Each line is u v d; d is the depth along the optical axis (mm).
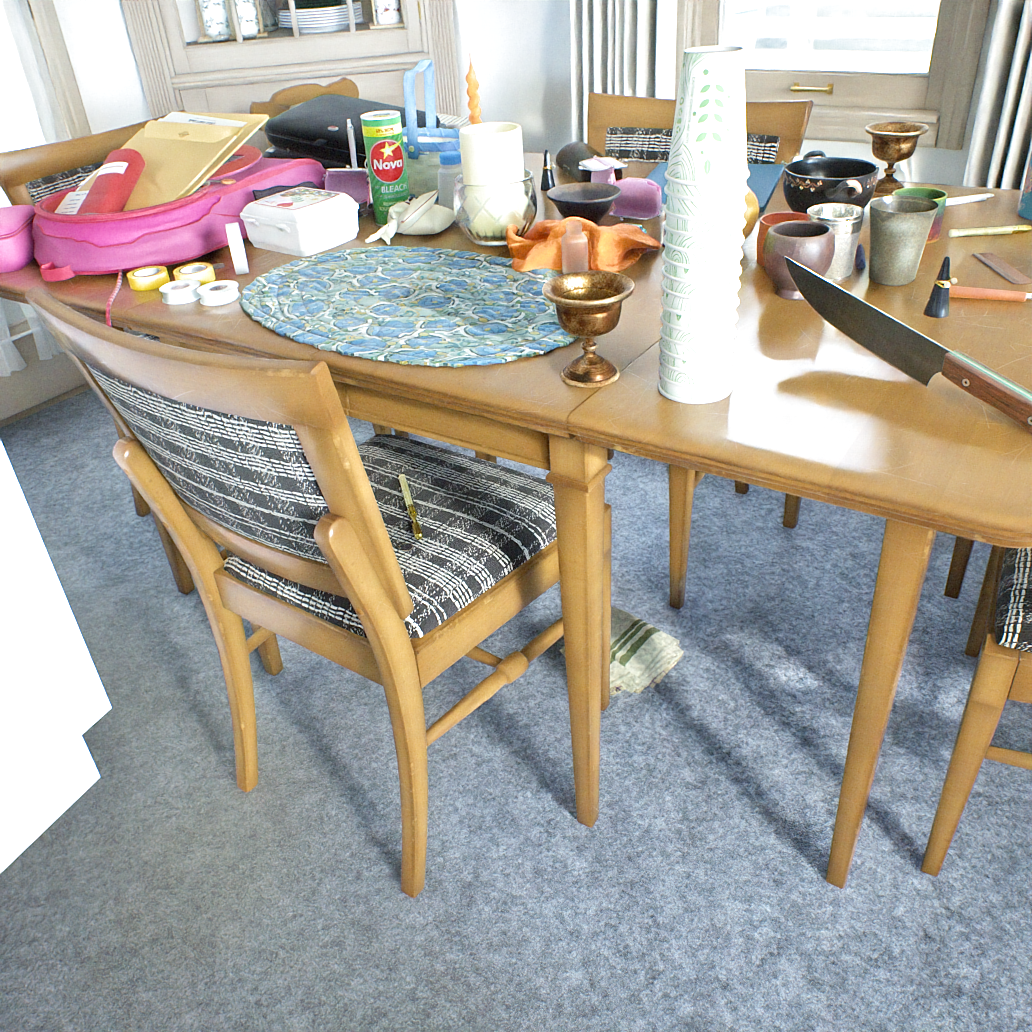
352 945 1291
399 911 1330
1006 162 2068
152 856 1437
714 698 1644
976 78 2152
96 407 2839
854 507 848
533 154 2027
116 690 1761
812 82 2421
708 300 919
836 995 1190
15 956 1309
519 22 2758
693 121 838
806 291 1077
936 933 1251
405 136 1781
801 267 1071
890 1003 1177
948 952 1228
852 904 1295
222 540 1216
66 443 2647
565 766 1535
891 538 995
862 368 1027
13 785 1419
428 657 1187
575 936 1281
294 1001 1229
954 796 1228
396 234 1578
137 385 997
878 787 1460
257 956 1286
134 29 2727
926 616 1791
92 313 1386
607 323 991
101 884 1400
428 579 1226
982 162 2144
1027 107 2013
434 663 1202
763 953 1243
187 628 1905
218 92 2858
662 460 942
